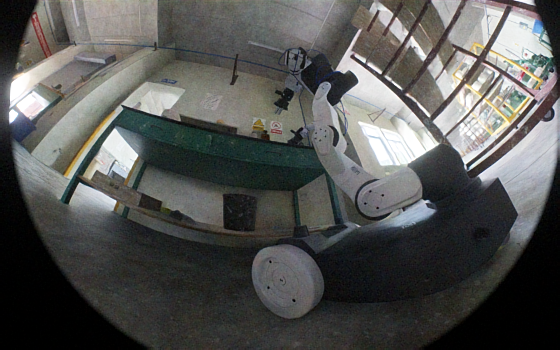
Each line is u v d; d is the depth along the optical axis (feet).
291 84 3.130
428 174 0.708
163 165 2.794
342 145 1.861
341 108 7.421
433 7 1.147
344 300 0.270
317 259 0.604
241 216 2.046
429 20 1.396
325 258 0.581
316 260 0.602
